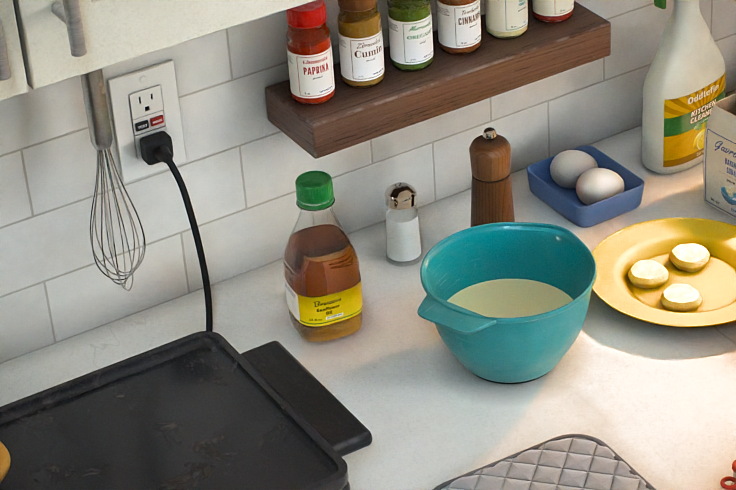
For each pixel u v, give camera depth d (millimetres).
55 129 1983
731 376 1979
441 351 2043
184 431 1866
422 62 2086
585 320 2072
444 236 2219
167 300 2147
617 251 2140
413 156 2233
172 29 1623
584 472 1855
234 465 1821
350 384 2007
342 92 2065
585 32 2145
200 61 2034
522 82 2130
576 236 2009
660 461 1879
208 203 2118
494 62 2100
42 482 1818
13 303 2049
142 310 2136
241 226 2154
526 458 1877
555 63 2142
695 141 2285
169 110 2035
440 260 2017
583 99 2325
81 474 1824
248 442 1847
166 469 1822
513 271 2056
